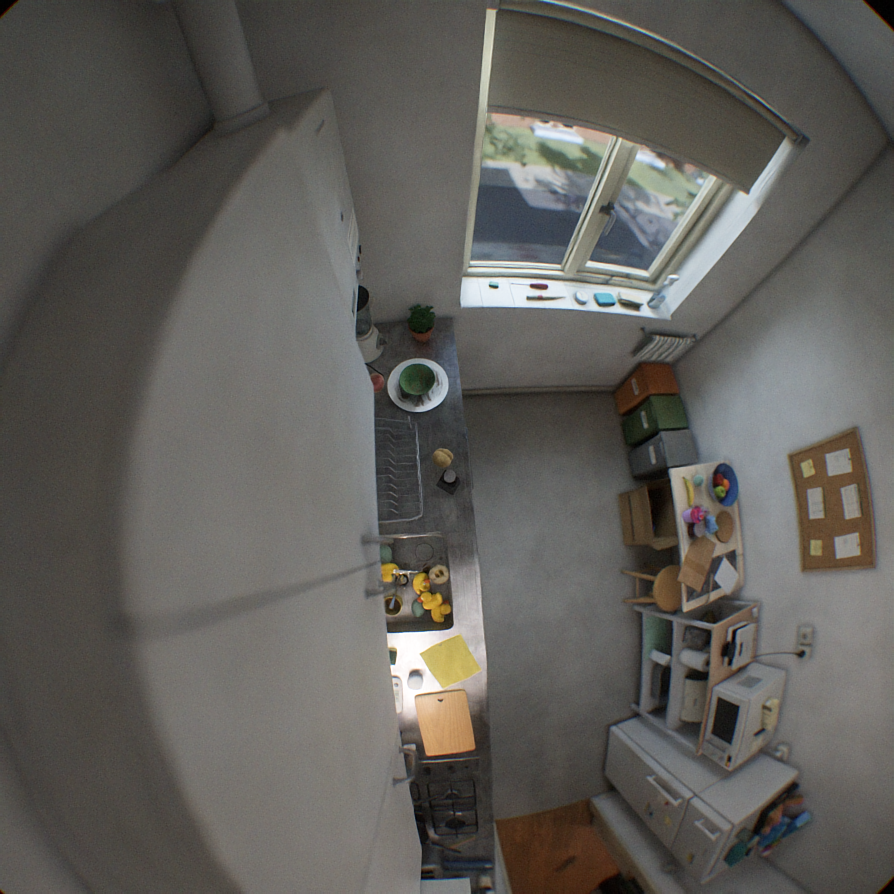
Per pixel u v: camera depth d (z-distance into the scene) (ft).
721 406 5.086
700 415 5.788
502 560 6.861
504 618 6.524
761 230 2.318
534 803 4.997
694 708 3.975
